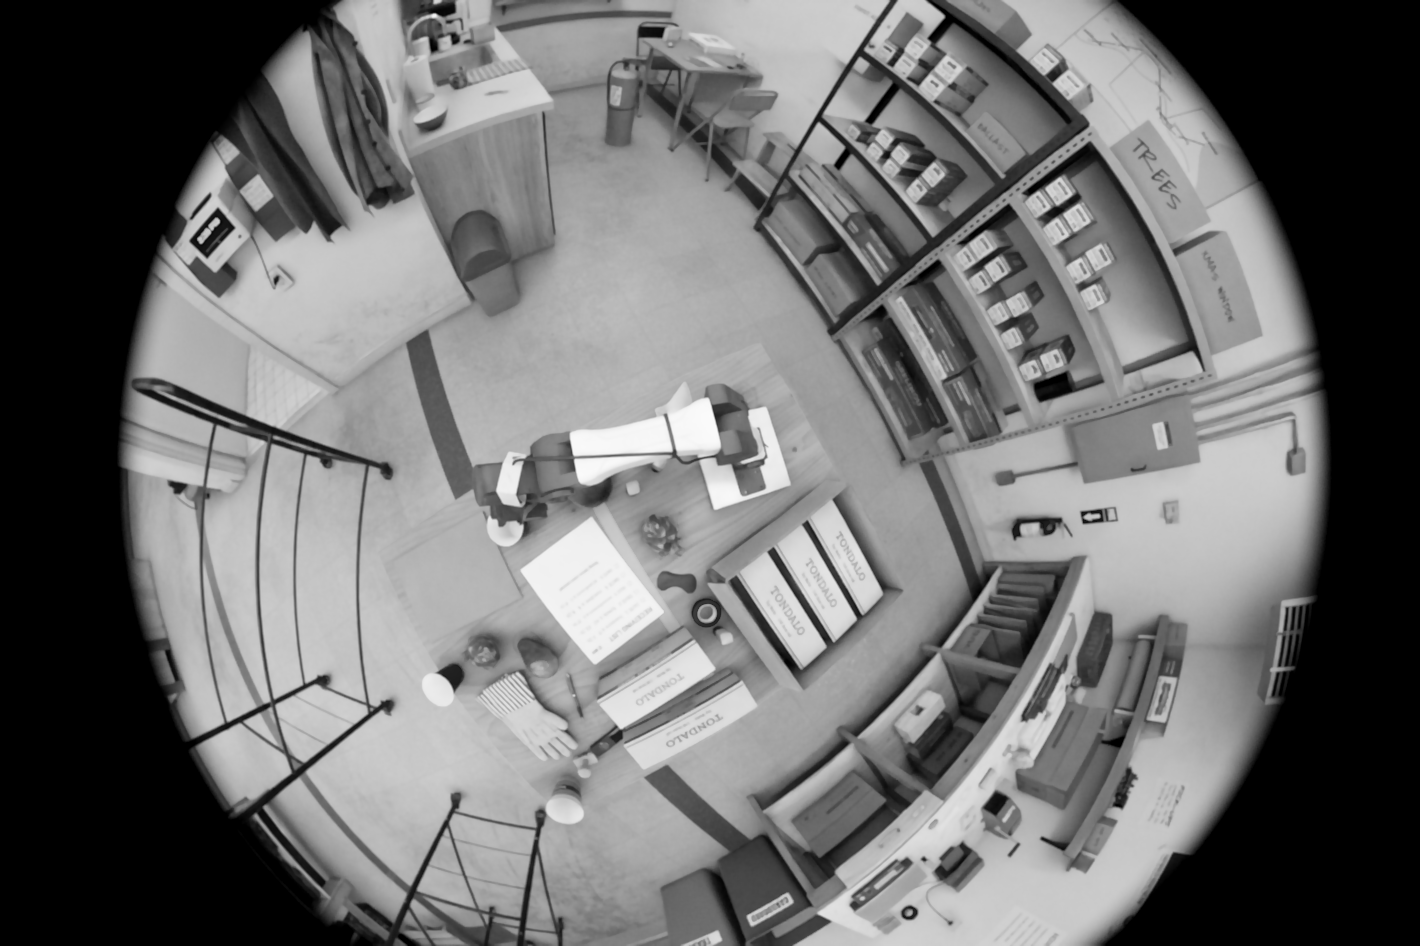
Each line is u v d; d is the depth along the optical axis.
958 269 1.188
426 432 1.315
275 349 0.640
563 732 0.629
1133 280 0.704
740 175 2.171
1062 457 1.415
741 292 1.947
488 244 1.084
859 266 1.610
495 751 1.135
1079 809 0.601
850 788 1.339
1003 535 2.006
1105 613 1.323
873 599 0.825
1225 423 0.471
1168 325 0.630
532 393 1.513
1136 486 1.019
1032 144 0.754
